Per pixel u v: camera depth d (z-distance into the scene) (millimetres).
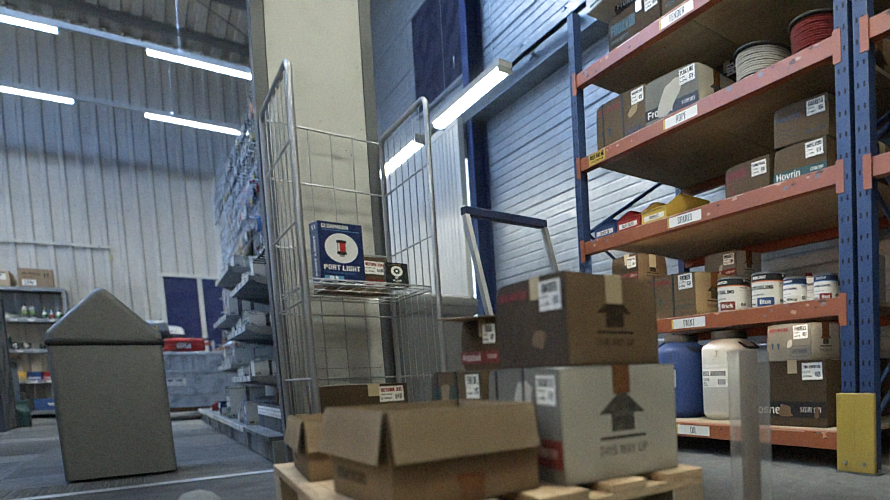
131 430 2504
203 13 8471
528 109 5423
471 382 1684
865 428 2096
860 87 2005
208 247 9549
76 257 8406
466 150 6579
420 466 1132
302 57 2610
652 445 1499
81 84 8328
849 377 2148
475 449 1195
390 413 1084
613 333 1426
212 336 9627
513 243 5849
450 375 1800
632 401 1451
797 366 2410
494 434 1231
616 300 1428
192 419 6659
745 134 2903
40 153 8044
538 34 4703
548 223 5351
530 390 1419
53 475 2629
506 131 5751
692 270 4084
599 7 3118
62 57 8159
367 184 2834
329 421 1288
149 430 2547
